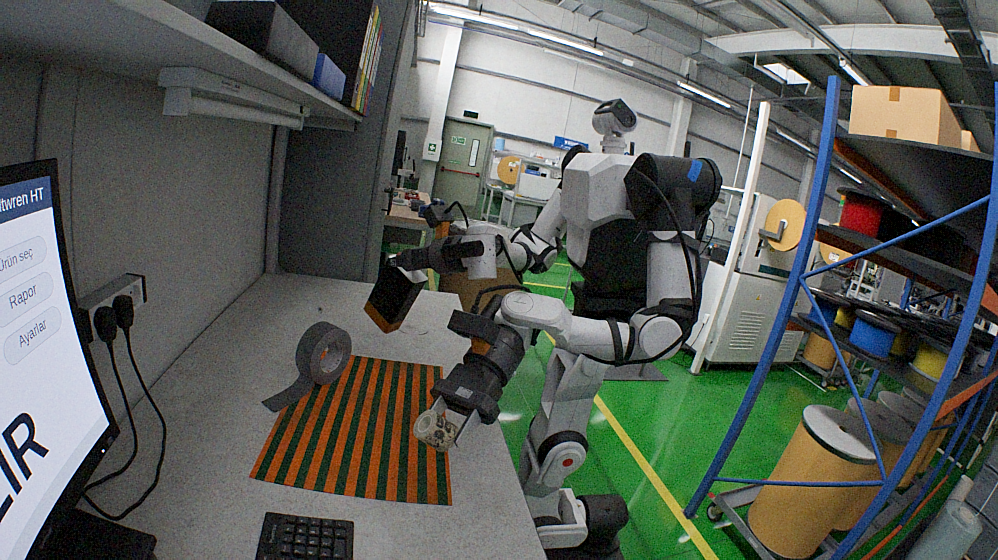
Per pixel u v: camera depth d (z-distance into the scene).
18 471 0.151
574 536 1.098
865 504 1.140
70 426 0.249
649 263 0.699
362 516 0.546
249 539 0.434
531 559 0.527
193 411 0.640
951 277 0.760
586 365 0.920
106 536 0.263
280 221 1.477
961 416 1.643
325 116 1.295
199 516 0.432
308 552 0.432
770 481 1.197
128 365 0.575
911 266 1.165
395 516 0.564
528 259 1.058
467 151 8.913
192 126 0.731
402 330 1.239
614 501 1.201
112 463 0.432
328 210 1.507
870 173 1.219
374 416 0.800
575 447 0.988
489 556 0.522
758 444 2.202
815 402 2.891
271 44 0.395
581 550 1.169
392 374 0.977
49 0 0.094
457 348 1.198
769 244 2.964
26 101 0.235
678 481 1.819
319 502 0.548
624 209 0.771
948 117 0.720
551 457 0.987
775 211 2.769
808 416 1.221
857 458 0.955
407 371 1.007
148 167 0.590
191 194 0.795
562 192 0.973
